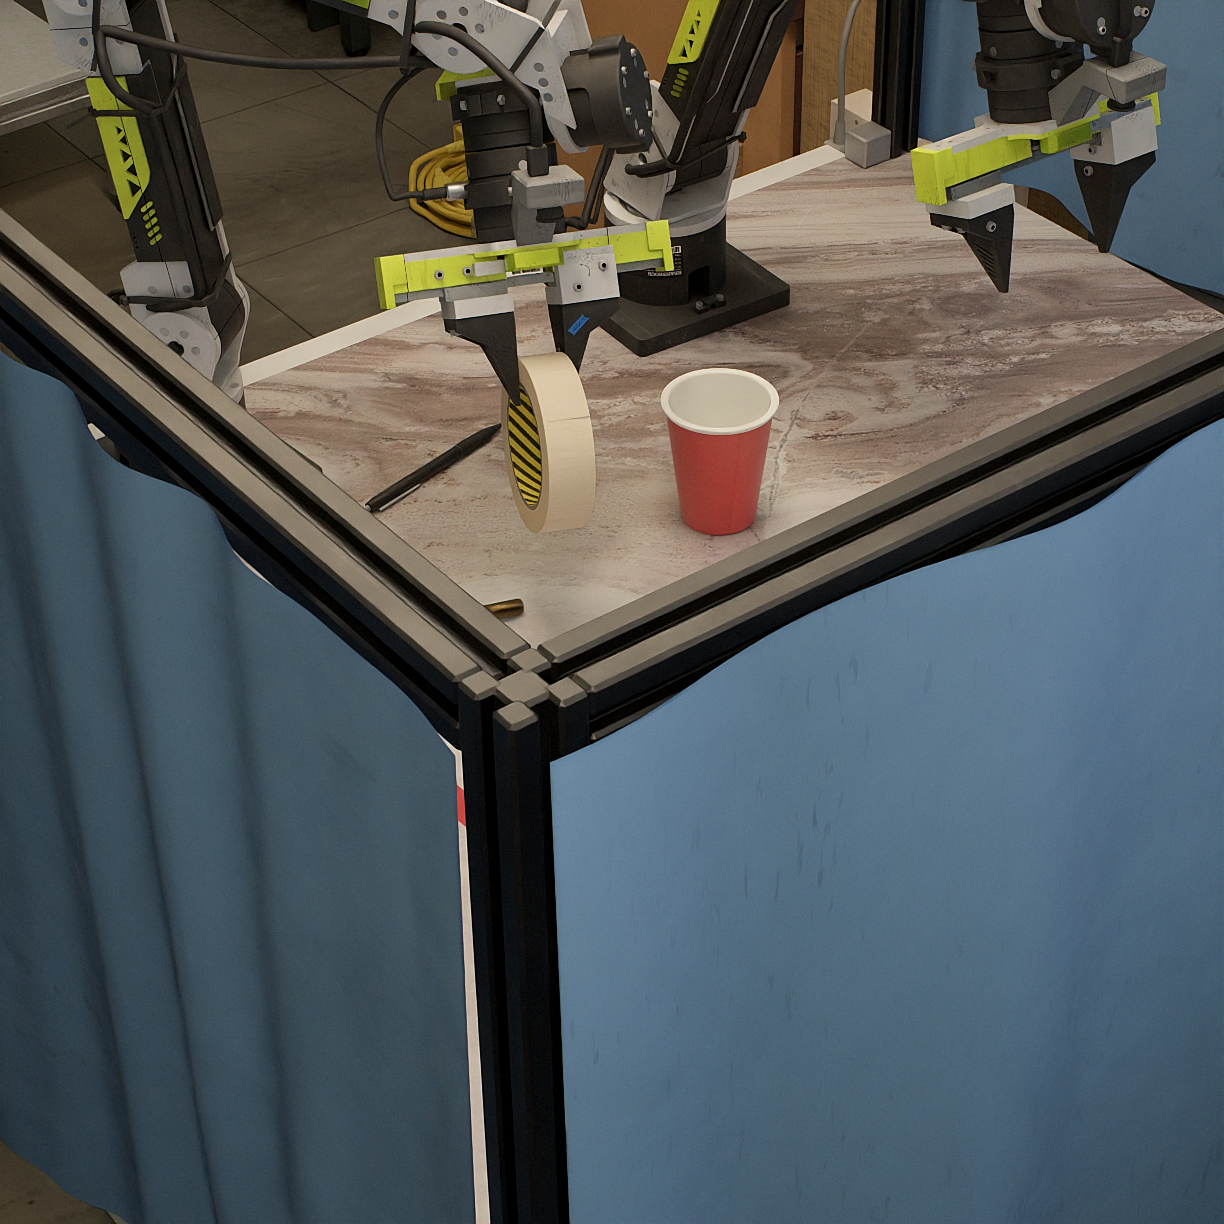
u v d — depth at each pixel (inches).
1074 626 36.50
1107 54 62.06
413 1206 39.39
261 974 40.96
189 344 71.14
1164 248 83.66
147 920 44.95
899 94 89.27
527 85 65.14
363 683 33.34
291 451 36.84
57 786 46.70
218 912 40.92
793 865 36.21
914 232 86.61
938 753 36.53
